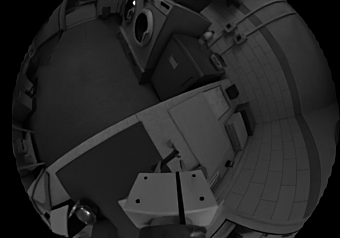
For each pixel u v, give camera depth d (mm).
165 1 319
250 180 386
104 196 218
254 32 407
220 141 570
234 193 380
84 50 833
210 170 481
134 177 295
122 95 1139
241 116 668
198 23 568
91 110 897
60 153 562
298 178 130
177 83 890
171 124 418
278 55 357
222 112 644
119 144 294
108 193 230
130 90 1206
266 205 186
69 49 642
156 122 384
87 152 228
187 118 464
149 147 349
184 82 761
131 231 209
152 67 1066
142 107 1257
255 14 253
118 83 1129
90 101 899
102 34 1007
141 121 353
